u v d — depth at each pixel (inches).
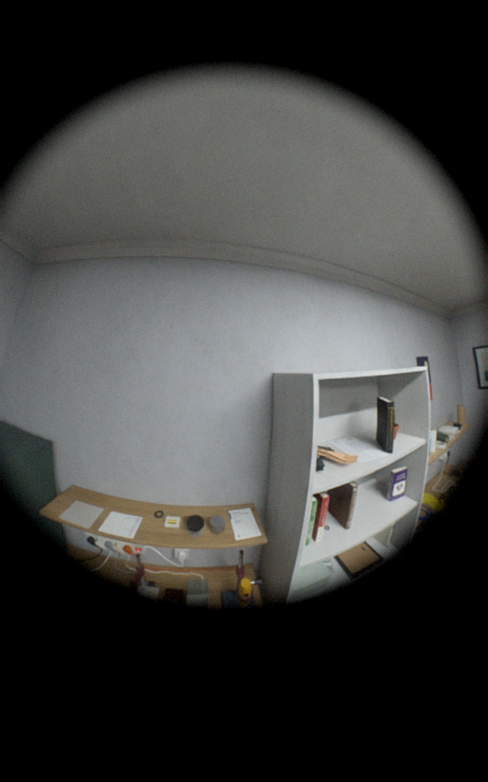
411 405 20.61
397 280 33.66
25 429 17.97
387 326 34.80
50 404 20.50
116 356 24.78
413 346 35.15
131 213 21.68
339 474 14.81
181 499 20.24
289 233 26.30
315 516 15.15
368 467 14.63
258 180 17.14
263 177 16.63
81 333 24.66
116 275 28.31
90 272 27.73
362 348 31.67
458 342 40.26
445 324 42.89
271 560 14.33
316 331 30.87
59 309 24.92
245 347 28.14
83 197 16.61
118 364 24.52
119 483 19.37
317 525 14.10
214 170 15.97
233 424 24.71
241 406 25.60
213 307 29.18
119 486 19.21
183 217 23.74
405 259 25.50
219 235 28.09
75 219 20.12
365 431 26.20
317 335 30.68
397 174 11.16
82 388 22.46
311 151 12.24
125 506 16.98
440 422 30.53
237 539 13.83
